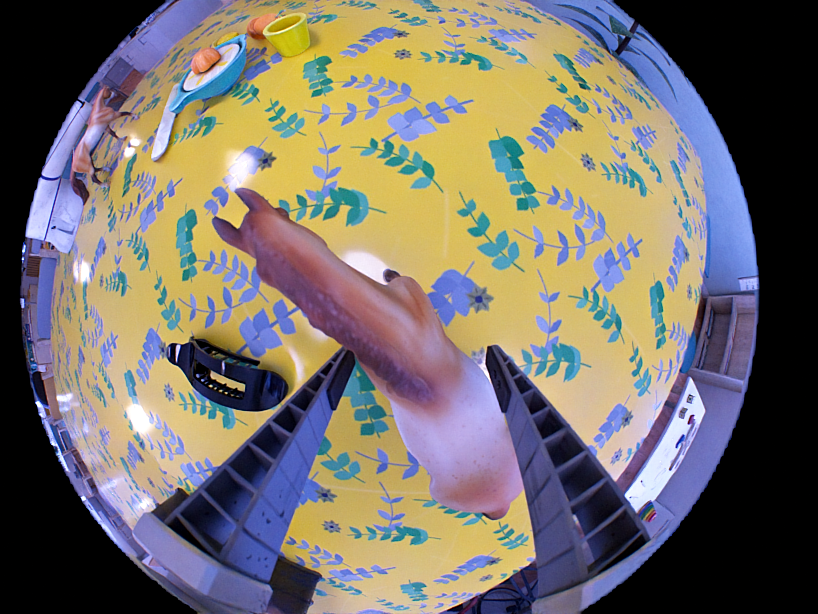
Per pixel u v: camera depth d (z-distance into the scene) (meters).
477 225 0.209
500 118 0.210
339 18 0.227
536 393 0.069
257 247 0.060
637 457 0.895
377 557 0.204
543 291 0.204
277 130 0.223
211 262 0.223
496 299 0.207
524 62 0.210
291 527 0.211
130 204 0.237
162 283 0.227
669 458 0.455
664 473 0.451
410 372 0.078
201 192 0.227
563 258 0.204
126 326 0.231
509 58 0.211
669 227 0.193
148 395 0.226
